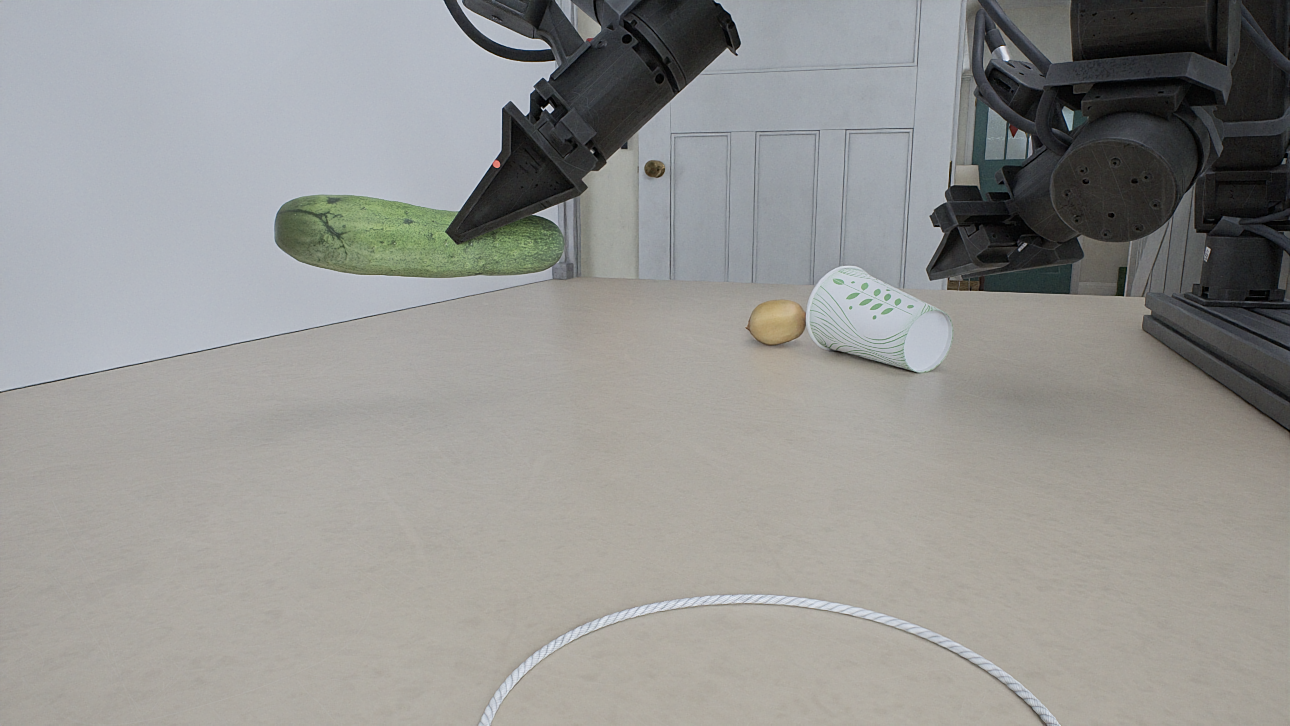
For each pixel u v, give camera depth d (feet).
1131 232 1.468
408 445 1.556
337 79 2.969
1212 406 1.853
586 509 1.239
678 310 3.406
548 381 2.096
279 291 2.778
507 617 0.921
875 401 1.895
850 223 8.229
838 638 0.878
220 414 1.775
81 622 0.909
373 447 1.543
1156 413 1.792
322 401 1.889
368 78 3.124
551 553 1.086
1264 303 2.474
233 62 2.541
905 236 8.081
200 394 1.954
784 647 0.860
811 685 0.793
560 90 1.551
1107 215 1.476
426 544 1.114
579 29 9.153
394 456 1.490
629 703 0.765
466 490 1.318
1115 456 1.495
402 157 3.348
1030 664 0.829
